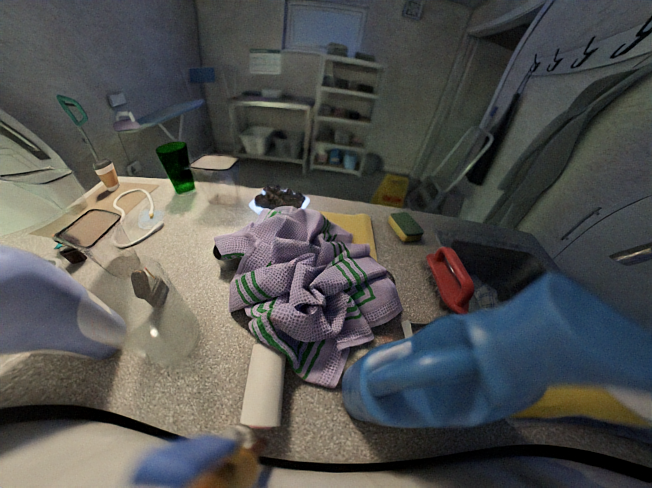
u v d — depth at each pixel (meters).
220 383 0.249
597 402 0.114
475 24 1.477
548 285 0.079
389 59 2.010
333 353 0.298
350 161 2.634
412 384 0.117
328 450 0.207
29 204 0.745
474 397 0.108
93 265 0.337
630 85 0.637
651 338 0.062
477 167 1.516
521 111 1.109
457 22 1.593
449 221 0.626
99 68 0.980
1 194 0.684
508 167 1.269
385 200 1.649
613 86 0.654
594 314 0.068
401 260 0.470
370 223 0.539
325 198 0.626
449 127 2.369
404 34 1.789
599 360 0.054
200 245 0.426
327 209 0.584
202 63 2.079
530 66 0.979
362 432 0.226
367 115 2.518
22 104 0.756
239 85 2.308
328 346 0.304
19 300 0.132
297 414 0.236
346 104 2.439
